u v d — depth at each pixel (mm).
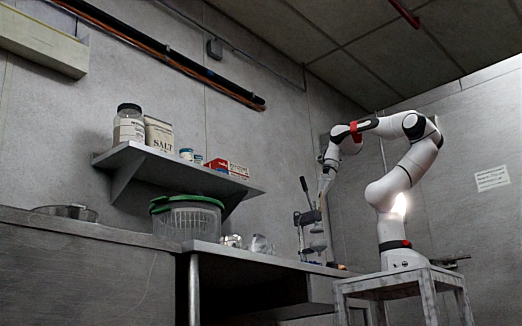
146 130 2545
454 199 3313
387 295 2204
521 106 3188
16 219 1372
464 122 3402
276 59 4115
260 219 3321
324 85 4655
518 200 3058
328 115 4535
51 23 2500
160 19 3147
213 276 2247
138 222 2546
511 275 2978
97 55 2667
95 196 2397
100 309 1491
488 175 3211
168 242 1760
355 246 3789
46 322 1357
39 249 1403
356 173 3948
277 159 3688
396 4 3553
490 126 3282
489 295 3028
